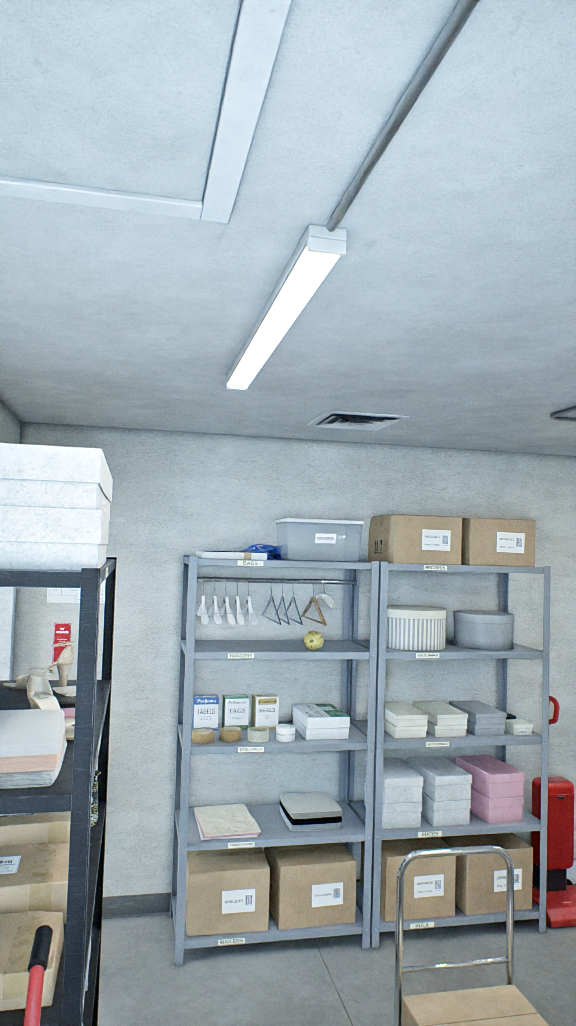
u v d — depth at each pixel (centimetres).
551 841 376.5
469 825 351.8
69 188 117.2
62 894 170.0
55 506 144.9
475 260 143.8
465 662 400.4
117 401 297.6
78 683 137.5
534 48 83.2
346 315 179.9
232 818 345.5
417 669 394.4
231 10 77.9
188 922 322.6
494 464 408.8
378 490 393.7
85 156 108.3
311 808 344.6
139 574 365.2
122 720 360.7
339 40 82.9
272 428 353.3
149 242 139.9
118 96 93.5
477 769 366.2
